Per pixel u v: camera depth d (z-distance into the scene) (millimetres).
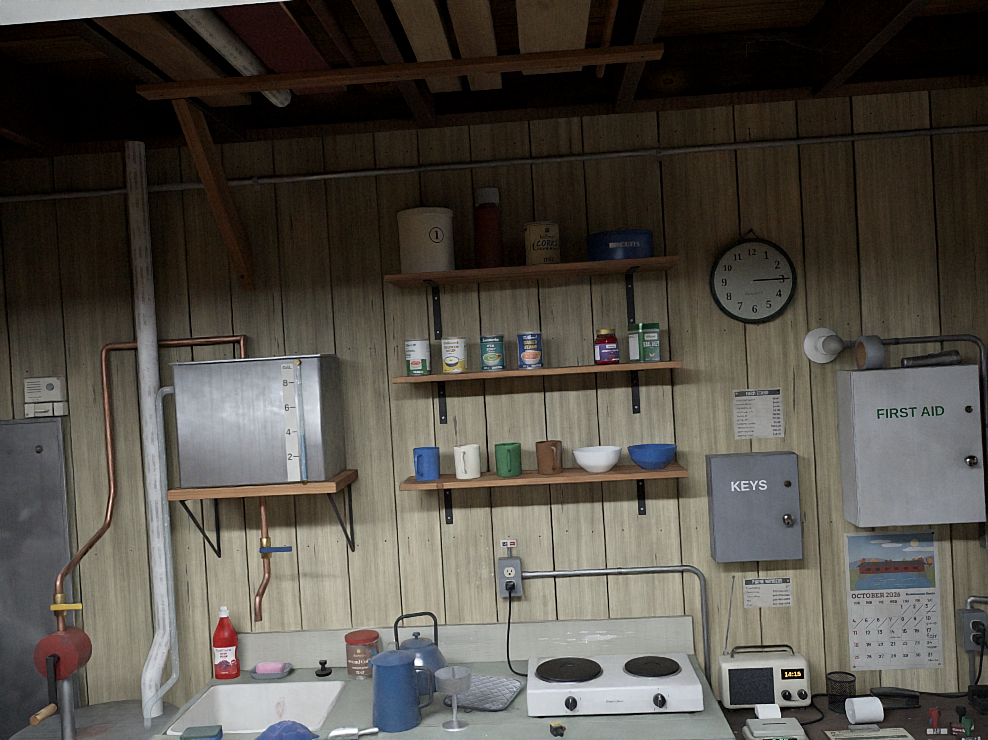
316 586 2837
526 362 2625
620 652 2756
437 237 2595
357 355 2814
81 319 2871
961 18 2698
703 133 2732
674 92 2758
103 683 2888
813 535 2733
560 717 2323
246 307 2835
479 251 2654
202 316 2845
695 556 2757
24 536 2855
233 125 2705
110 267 2861
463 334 2791
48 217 2872
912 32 2708
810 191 2714
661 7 1918
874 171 2701
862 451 2570
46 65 2696
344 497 2836
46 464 2846
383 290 2807
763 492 2650
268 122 2842
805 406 2727
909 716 2529
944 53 2703
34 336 2882
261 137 2820
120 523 2875
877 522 2571
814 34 2657
